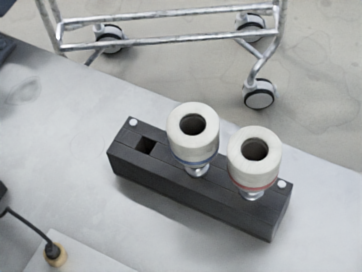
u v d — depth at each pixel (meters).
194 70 2.132
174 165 0.843
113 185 0.915
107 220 0.886
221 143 0.938
